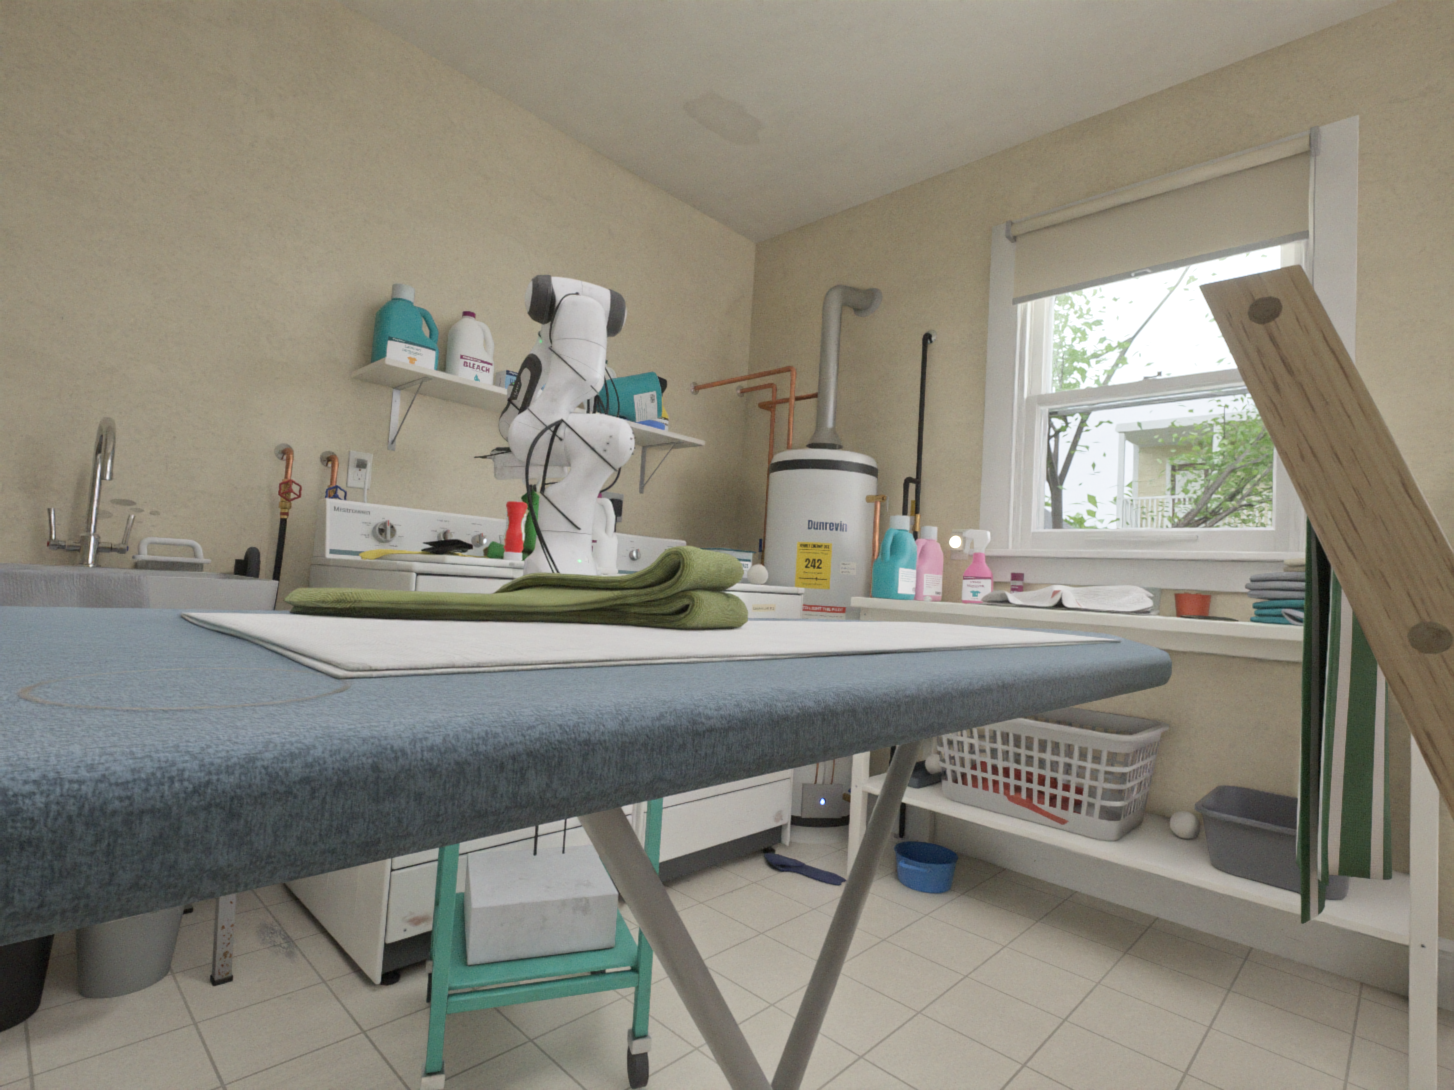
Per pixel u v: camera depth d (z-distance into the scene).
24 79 1.716
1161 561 2.241
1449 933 1.762
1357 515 0.260
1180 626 1.723
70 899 0.112
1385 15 1.991
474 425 2.538
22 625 0.289
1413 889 1.436
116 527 1.843
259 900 1.919
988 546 2.623
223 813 0.126
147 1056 1.303
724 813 2.267
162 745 0.127
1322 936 1.908
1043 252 2.552
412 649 0.260
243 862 0.129
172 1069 1.274
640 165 2.985
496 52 2.386
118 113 1.840
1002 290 2.668
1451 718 0.239
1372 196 1.978
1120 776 2.284
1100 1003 1.674
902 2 2.083
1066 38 2.178
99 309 1.816
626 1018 1.504
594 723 0.186
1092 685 0.462
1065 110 2.494
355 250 2.251
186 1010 1.440
